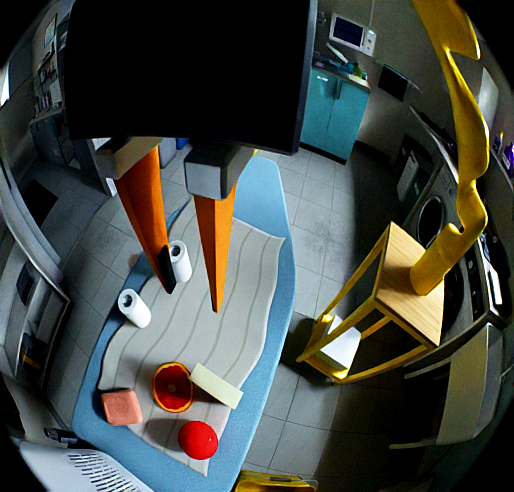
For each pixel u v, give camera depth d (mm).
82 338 1070
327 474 775
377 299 480
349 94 1595
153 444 263
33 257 775
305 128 2058
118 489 127
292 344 1238
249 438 299
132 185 80
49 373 818
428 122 1496
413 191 1688
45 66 1005
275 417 1003
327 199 1900
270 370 370
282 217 559
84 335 1086
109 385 307
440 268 389
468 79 544
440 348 779
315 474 785
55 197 1728
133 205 83
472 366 416
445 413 467
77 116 51
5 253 469
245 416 321
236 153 62
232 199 92
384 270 520
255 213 559
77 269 1331
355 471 754
